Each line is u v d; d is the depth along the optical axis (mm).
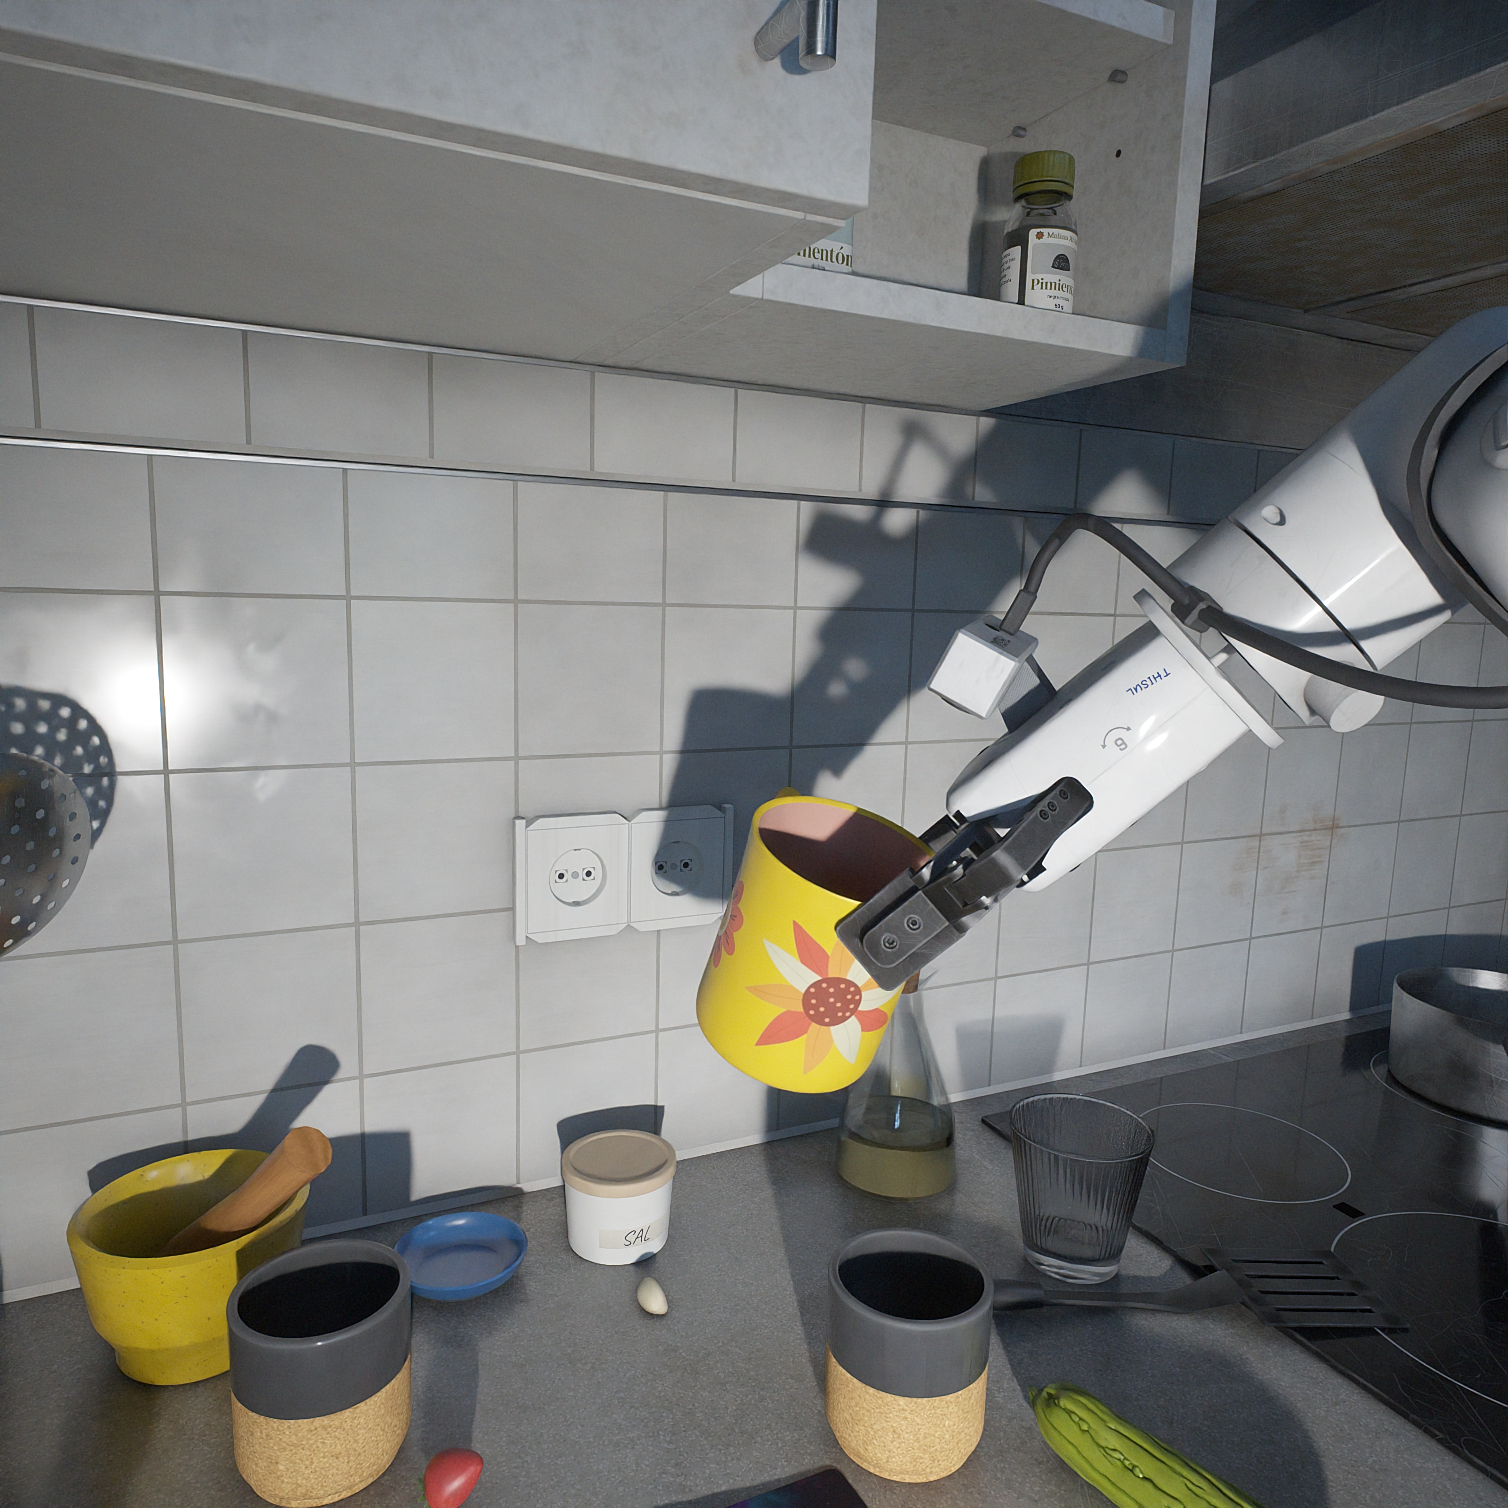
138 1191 614
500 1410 554
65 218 443
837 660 803
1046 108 715
